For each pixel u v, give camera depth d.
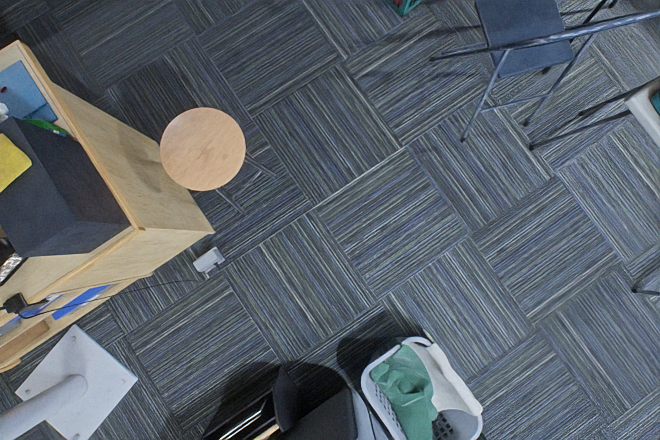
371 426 1.435
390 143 1.835
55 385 1.568
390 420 1.490
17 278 0.909
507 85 1.873
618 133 1.852
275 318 1.742
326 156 1.826
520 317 1.753
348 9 1.908
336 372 1.719
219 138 1.217
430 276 1.769
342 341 1.734
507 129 1.849
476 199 1.810
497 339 1.741
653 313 1.760
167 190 1.500
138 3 1.901
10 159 0.718
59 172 0.767
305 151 1.827
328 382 1.714
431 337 1.739
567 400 1.715
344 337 1.736
